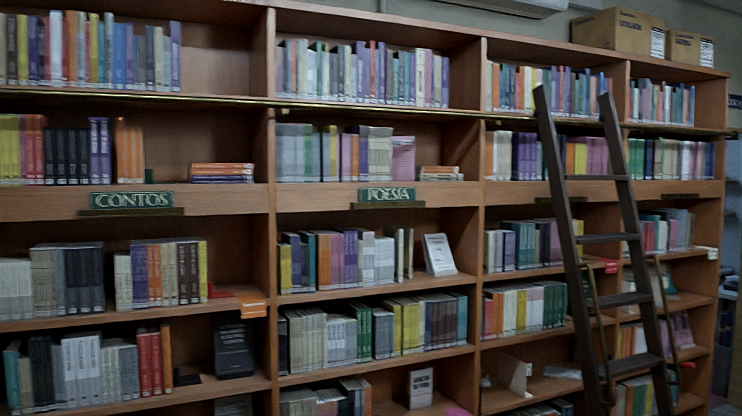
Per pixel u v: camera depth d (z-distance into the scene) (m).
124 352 1.586
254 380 1.783
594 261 2.471
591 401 1.882
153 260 1.656
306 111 1.900
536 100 2.108
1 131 1.403
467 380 2.203
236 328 1.850
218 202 1.649
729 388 3.778
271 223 1.729
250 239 1.991
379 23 1.865
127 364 1.592
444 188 2.016
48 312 1.484
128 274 1.575
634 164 2.541
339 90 1.836
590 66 2.593
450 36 2.044
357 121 2.148
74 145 1.488
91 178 1.514
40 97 1.356
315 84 1.796
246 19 1.809
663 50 2.546
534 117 2.100
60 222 1.703
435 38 2.078
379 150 1.920
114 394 1.582
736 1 3.045
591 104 2.379
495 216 2.497
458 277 2.112
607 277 2.561
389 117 2.119
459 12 2.339
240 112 1.931
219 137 1.912
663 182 2.603
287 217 2.049
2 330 1.412
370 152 1.906
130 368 1.600
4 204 1.391
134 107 1.747
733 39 3.287
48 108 1.663
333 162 1.846
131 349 1.597
